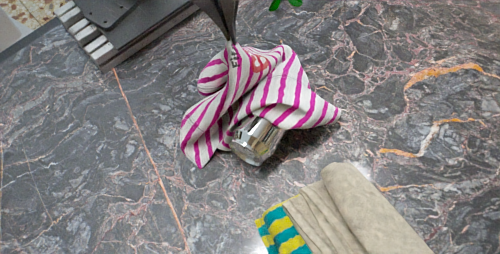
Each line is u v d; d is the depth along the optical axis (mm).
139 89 837
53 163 786
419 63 768
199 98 805
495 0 808
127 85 846
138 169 753
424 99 732
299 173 704
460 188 652
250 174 716
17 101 870
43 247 711
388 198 662
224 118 765
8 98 878
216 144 735
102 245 697
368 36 813
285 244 616
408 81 754
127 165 760
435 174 668
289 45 832
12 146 819
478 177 656
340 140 720
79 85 865
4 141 827
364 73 776
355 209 603
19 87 888
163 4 869
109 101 834
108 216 719
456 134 694
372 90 756
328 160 707
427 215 641
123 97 834
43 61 912
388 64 777
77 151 791
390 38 803
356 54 798
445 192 653
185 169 739
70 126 820
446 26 797
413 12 824
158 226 698
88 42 892
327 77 784
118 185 744
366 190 627
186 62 851
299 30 846
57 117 835
